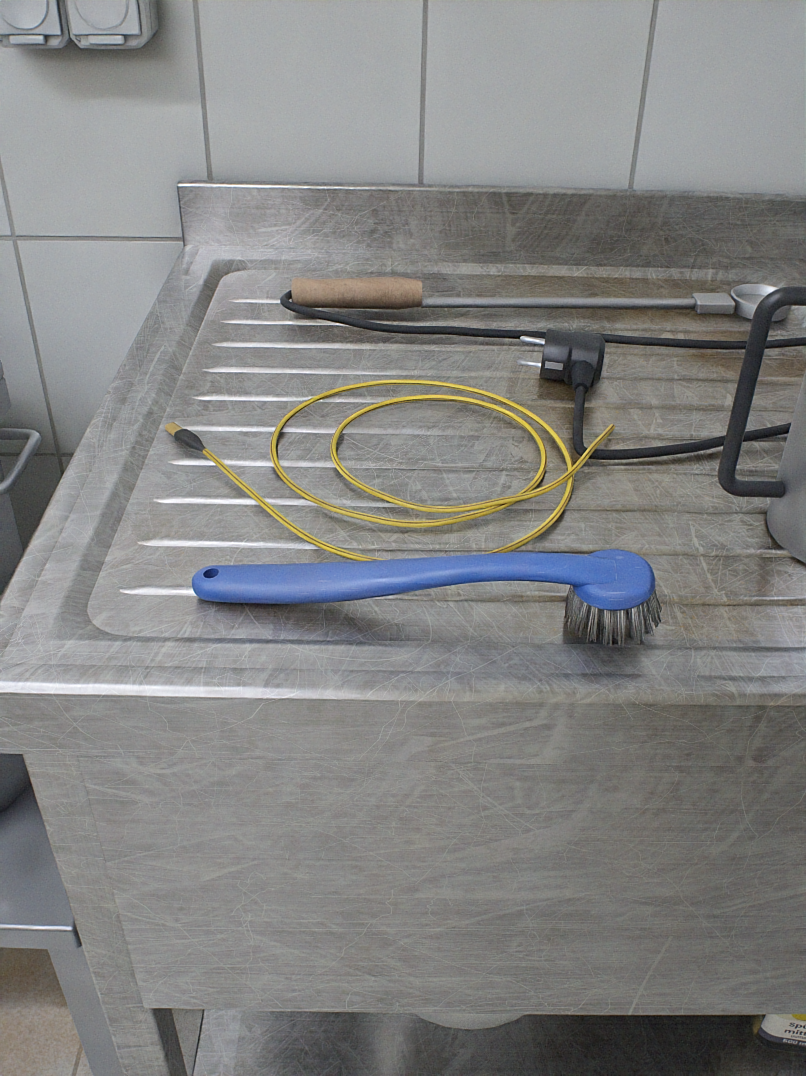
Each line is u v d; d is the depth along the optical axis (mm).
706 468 664
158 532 599
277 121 919
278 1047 1041
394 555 585
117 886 584
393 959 627
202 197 944
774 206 946
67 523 593
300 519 612
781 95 902
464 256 962
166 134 925
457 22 869
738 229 959
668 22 867
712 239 965
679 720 492
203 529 602
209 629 529
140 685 484
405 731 497
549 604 551
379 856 566
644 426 714
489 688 486
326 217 955
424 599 553
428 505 625
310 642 513
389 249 972
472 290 910
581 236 965
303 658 503
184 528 603
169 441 684
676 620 542
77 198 960
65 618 525
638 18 866
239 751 506
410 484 646
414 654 507
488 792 533
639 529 611
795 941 616
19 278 1008
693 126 919
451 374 771
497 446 687
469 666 501
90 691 483
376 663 501
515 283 926
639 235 964
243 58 887
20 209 966
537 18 867
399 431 698
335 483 646
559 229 961
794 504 578
